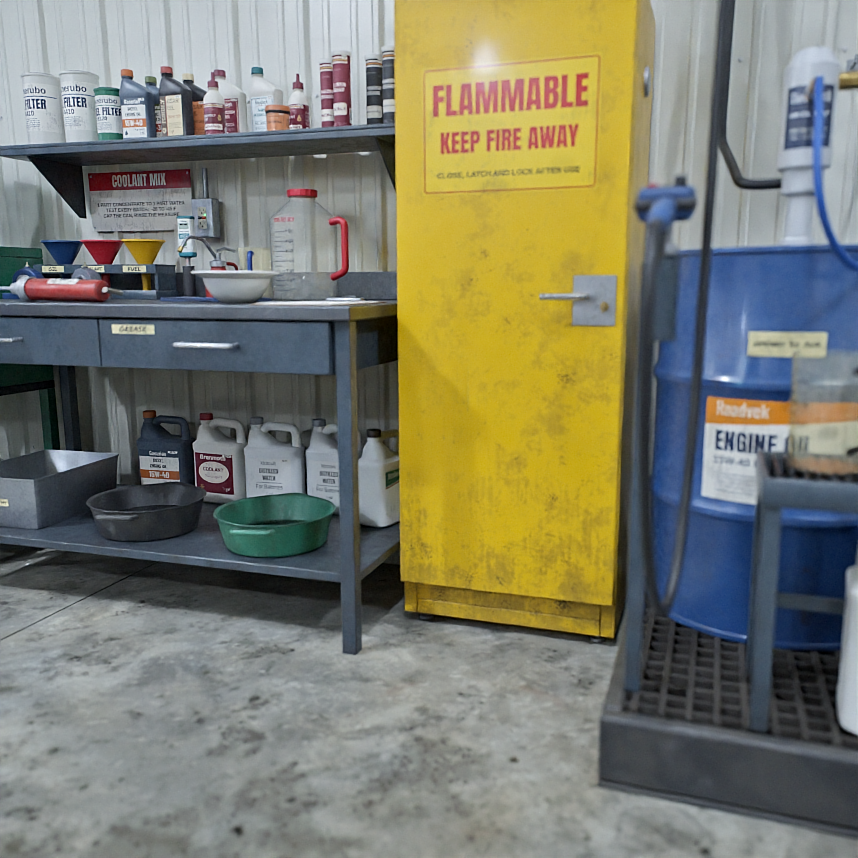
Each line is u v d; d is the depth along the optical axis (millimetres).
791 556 1838
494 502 2213
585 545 2153
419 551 2308
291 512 2574
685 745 1547
